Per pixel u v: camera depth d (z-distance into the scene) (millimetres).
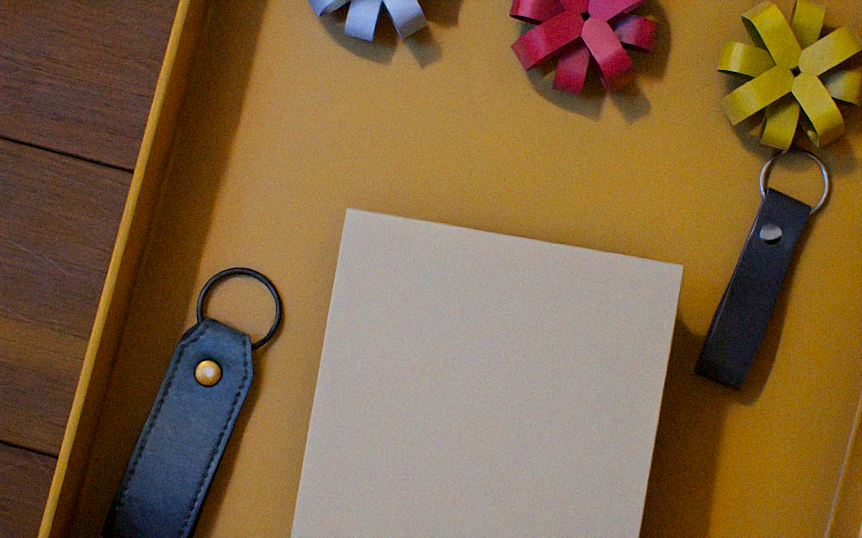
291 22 1088
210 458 1069
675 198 1085
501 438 1009
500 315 1011
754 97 1052
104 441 1083
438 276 1012
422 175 1086
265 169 1086
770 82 1055
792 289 1084
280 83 1088
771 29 1053
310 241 1085
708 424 1082
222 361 1073
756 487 1081
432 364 1010
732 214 1085
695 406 1082
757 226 1077
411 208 1086
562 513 1008
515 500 1009
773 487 1081
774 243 1076
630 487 1008
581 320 1011
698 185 1085
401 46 1088
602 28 1057
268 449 1083
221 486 1082
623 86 1087
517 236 1085
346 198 1086
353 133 1087
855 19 1087
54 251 1793
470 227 1085
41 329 1791
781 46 1055
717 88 1087
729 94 1058
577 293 1011
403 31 1065
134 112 1796
